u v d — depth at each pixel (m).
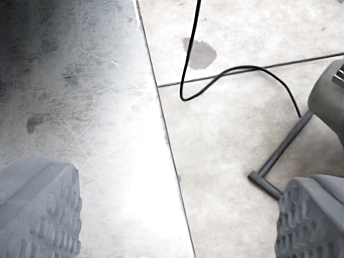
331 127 1.049
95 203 0.306
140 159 0.317
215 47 1.342
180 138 1.247
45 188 0.071
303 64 1.333
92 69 0.338
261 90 1.301
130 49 0.345
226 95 1.293
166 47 1.338
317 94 1.029
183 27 1.361
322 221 0.067
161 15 1.373
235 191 1.204
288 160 1.236
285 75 1.319
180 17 1.372
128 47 0.345
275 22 1.377
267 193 1.204
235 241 1.161
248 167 1.226
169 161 0.317
